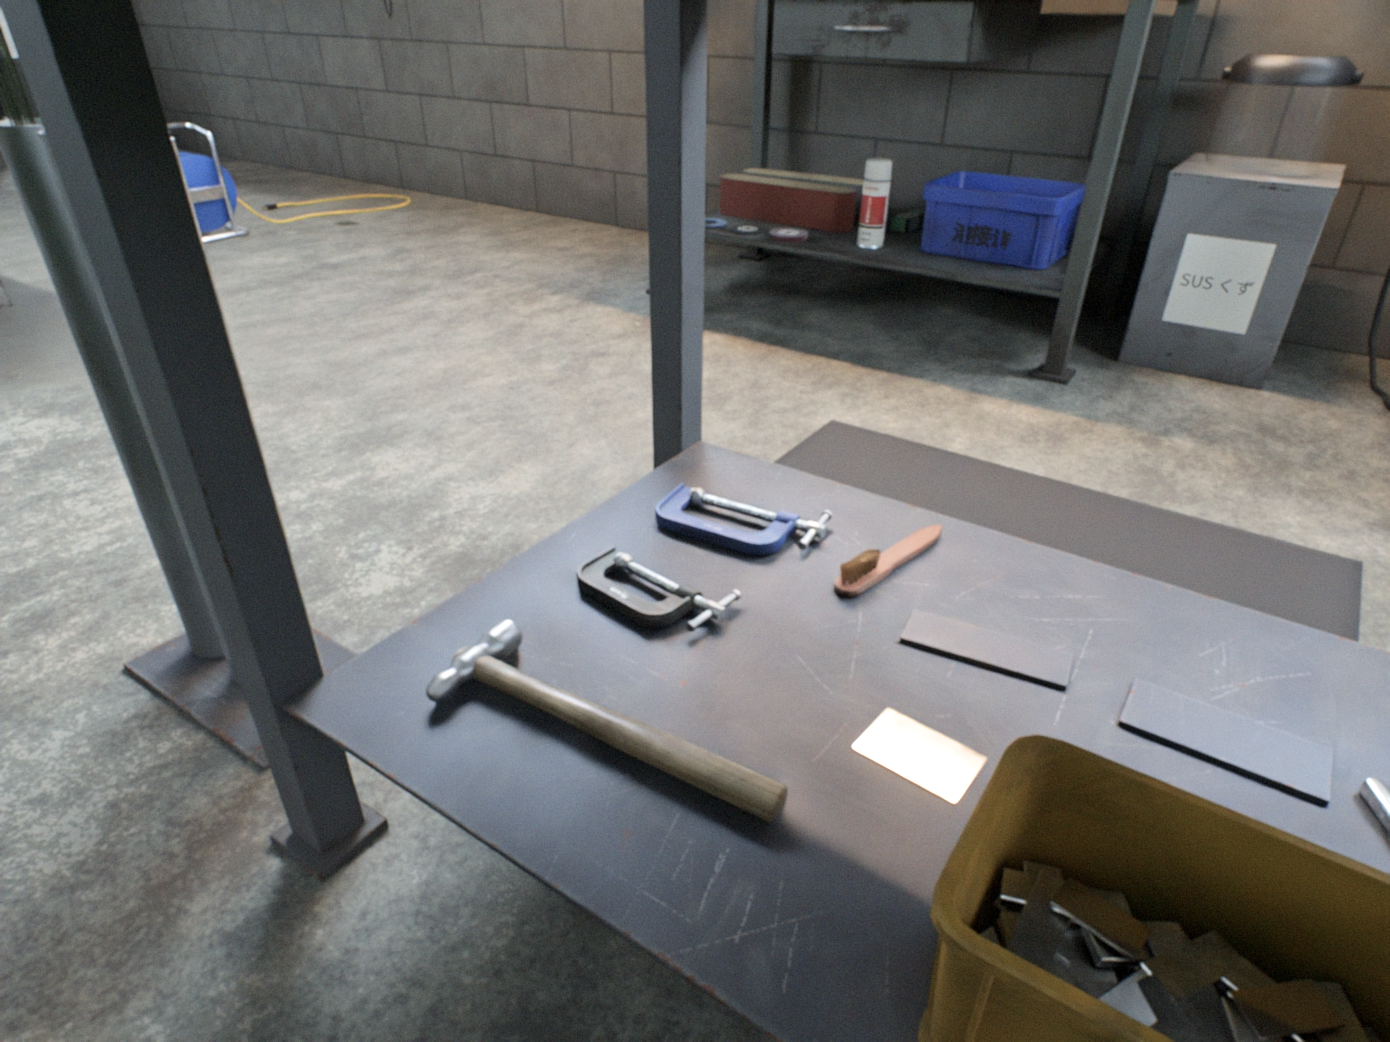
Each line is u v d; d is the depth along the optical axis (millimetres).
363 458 1644
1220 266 1924
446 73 3494
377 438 1719
